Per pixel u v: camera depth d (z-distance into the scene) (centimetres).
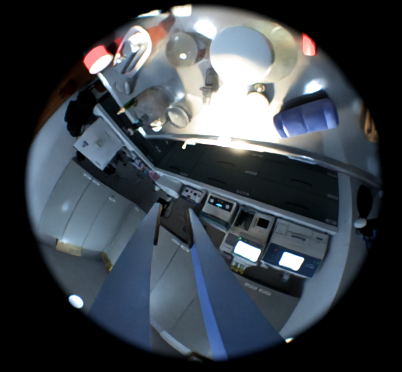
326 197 68.3
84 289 72.9
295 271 58.9
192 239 6.1
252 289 71.5
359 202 30.2
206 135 38.7
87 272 104.5
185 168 138.0
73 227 92.0
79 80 63.5
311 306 34.4
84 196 103.1
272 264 69.0
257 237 79.0
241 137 32.0
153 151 149.7
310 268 53.5
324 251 52.7
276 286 86.2
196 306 74.5
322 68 7.9
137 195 209.4
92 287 87.1
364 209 25.9
